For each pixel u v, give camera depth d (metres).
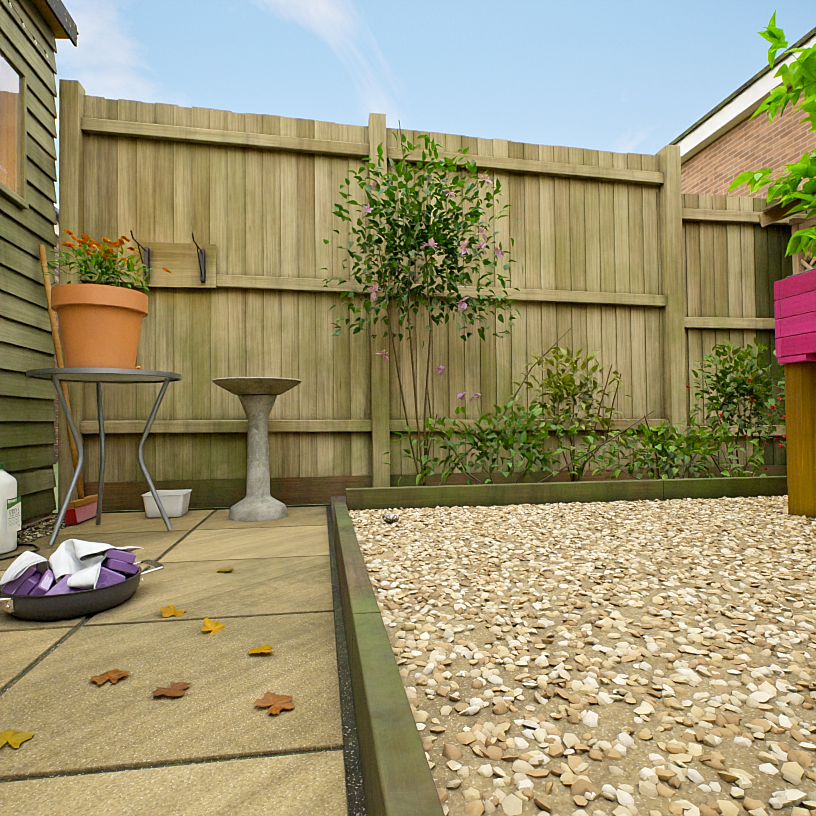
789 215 3.619
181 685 1.027
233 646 1.217
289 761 0.803
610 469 3.588
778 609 1.054
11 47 2.651
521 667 0.832
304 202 3.351
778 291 2.094
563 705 0.707
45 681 1.061
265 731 0.881
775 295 2.108
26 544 2.262
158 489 3.188
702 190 9.533
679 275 3.606
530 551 1.534
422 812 0.477
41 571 1.504
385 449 3.306
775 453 3.764
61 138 3.087
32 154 2.818
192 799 0.724
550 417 3.543
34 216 2.851
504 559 1.448
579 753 0.614
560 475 3.537
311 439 3.326
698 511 2.192
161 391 2.501
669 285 3.596
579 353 3.241
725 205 3.760
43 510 2.899
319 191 3.364
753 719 0.682
